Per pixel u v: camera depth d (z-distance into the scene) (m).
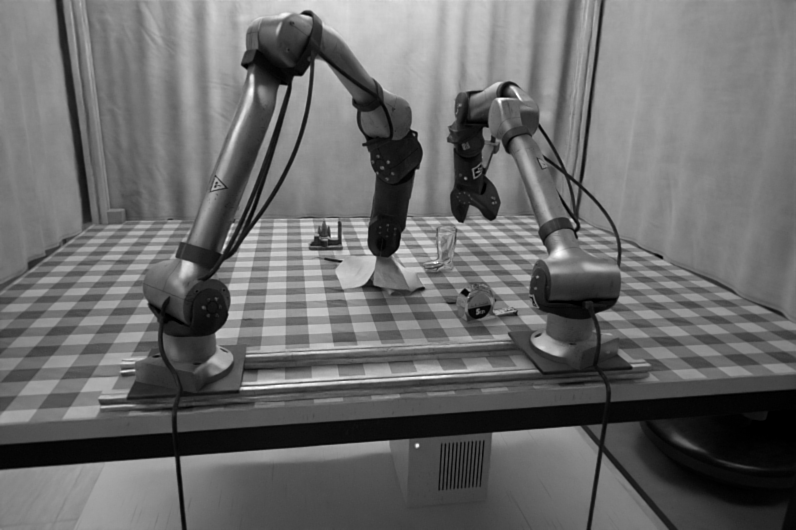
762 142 1.123
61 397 0.740
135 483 1.551
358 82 0.814
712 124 1.247
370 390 0.760
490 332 0.968
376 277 1.127
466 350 0.875
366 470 1.626
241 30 1.572
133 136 1.608
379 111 0.885
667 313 1.069
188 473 1.596
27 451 0.705
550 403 0.798
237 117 0.736
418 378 0.768
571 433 1.825
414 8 1.633
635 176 1.537
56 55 1.400
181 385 0.692
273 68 0.759
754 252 1.132
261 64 0.746
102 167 1.592
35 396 0.741
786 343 0.954
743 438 1.924
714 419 2.014
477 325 0.995
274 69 0.760
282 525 1.417
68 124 1.512
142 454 0.731
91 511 1.447
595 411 0.827
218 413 0.721
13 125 1.204
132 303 1.053
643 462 2.072
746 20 1.148
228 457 1.667
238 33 1.574
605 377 0.754
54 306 1.031
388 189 0.995
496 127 1.009
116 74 1.557
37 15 1.326
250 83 0.740
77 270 1.225
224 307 0.715
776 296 1.099
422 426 0.787
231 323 0.978
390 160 0.933
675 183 1.383
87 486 1.877
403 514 1.464
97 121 1.556
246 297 1.096
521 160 0.949
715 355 0.904
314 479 1.584
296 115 1.659
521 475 1.622
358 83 0.814
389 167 0.943
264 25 0.736
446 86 1.713
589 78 1.715
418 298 1.113
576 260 0.806
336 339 0.927
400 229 1.074
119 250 1.373
